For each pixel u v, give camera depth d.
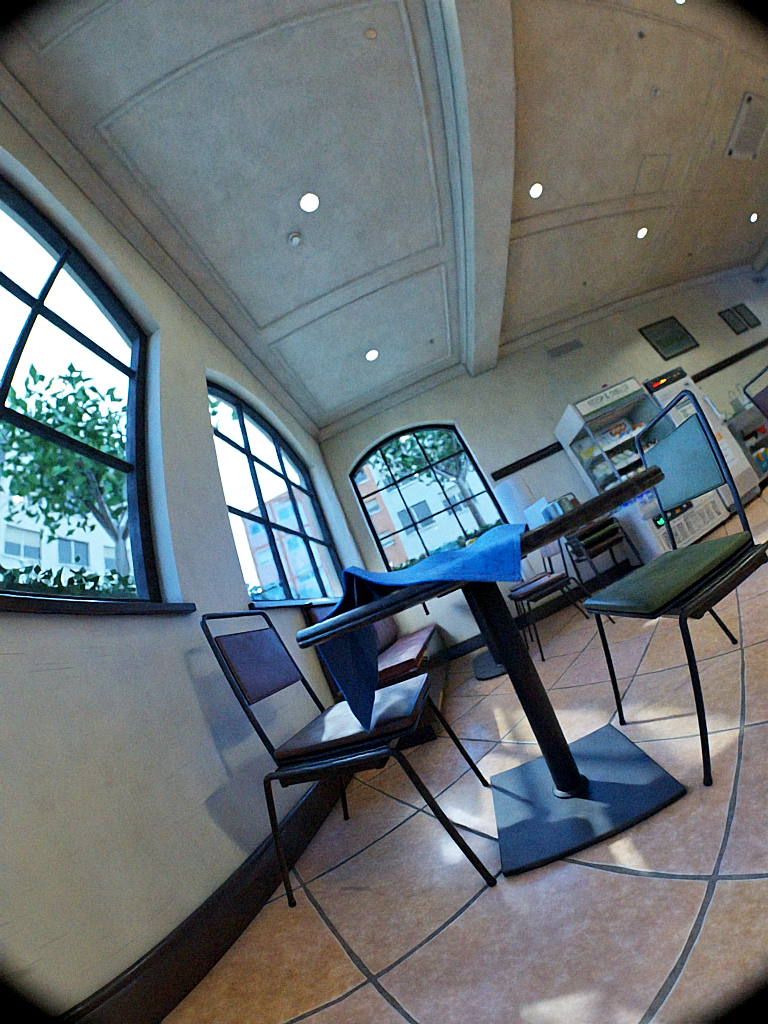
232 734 0.852
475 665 2.430
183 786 0.594
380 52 0.867
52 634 0.497
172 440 1.252
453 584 0.506
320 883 0.581
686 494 0.780
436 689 1.748
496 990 0.178
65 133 0.624
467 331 3.322
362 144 1.399
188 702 0.771
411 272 2.482
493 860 0.514
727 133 1.171
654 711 0.766
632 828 0.411
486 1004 0.155
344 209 1.791
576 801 0.570
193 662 0.870
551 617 2.910
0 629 0.386
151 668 0.716
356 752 0.609
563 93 1.159
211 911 0.388
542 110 1.299
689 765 0.475
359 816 0.914
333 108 1.140
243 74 0.805
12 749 0.295
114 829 0.375
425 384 4.020
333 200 1.705
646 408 2.881
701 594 0.519
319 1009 0.180
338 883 0.571
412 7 0.614
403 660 1.608
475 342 3.339
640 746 0.656
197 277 1.818
